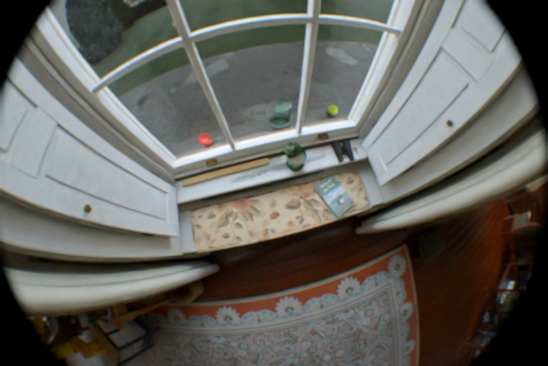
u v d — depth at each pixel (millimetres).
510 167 140
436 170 484
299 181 998
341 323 980
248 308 1094
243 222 878
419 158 496
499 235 881
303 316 1042
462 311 684
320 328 983
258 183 863
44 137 154
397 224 748
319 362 832
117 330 742
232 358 890
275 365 851
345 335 925
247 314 1073
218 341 965
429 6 171
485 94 156
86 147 310
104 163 385
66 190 225
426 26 242
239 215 894
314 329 984
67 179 230
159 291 519
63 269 251
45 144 159
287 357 884
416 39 303
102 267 477
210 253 1278
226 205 924
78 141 278
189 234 912
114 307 478
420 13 215
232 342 964
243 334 997
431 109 377
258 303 1109
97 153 356
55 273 181
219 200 983
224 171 873
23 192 92
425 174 552
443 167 444
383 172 756
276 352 913
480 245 953
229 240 849
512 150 153
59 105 190
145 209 559
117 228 398
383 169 751
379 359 738
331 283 1133
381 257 1165
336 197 876
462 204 340
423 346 665
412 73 393
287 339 963
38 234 135
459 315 677
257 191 991
